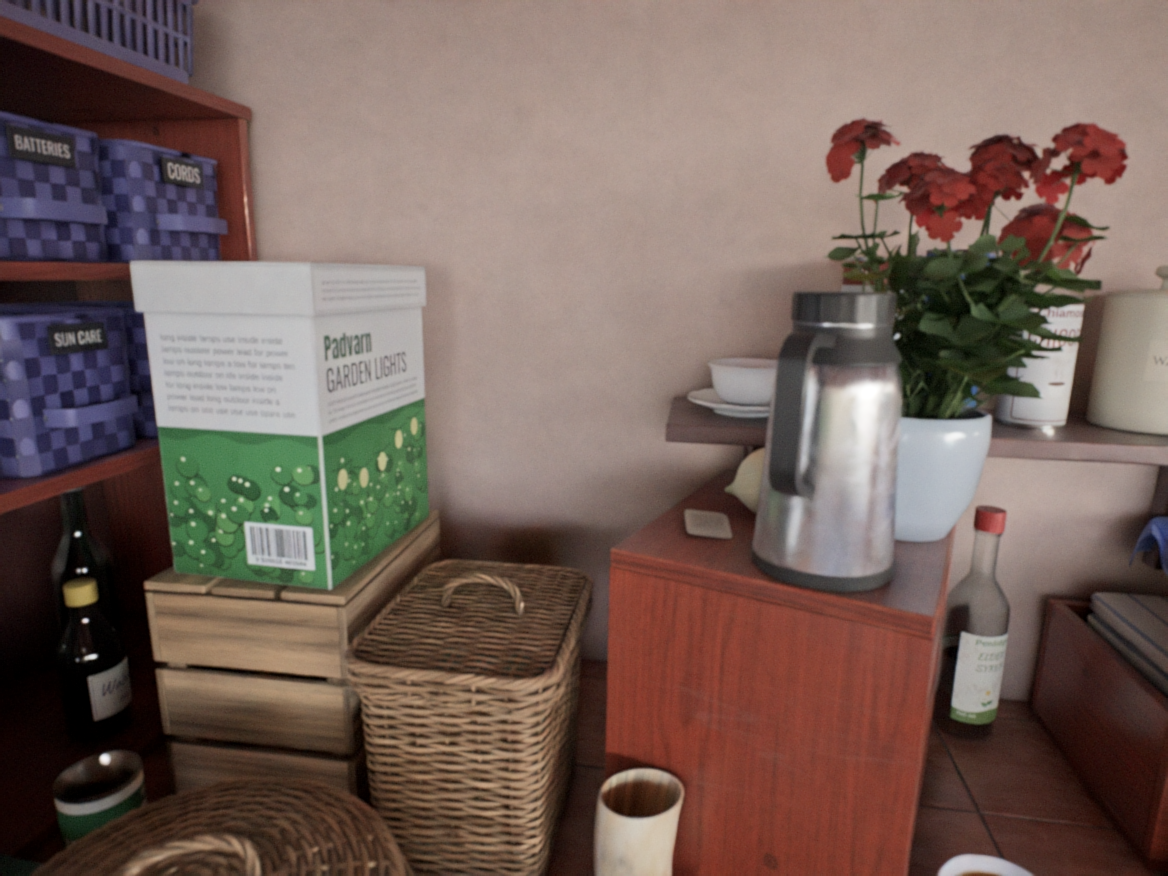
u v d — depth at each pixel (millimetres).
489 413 1076
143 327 888
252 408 713
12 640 1023
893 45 891
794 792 636
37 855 742
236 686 764
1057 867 743
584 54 950
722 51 923
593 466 1068
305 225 1060
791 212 950
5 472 741
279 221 1065
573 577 845
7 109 968
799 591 600
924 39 884
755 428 819
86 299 1101
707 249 977
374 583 793
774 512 616
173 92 872
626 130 961
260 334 694
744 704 644
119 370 850
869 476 580
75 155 774
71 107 952
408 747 669
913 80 895
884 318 572
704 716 666
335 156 1031
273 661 751
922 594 592
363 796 788
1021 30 866
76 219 741
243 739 777
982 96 887
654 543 697
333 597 724
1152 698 745
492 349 1055
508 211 1009
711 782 676
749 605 624
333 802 580
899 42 889
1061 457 773
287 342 689
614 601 691
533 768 658
